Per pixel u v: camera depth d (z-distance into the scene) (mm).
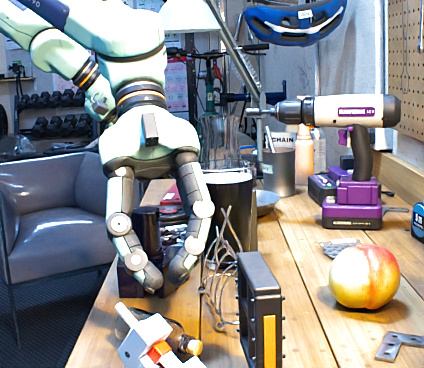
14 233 2428
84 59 1058
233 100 3178
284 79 3193
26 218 2757
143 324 406
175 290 760
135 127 623
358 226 979
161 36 685
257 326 440
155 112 638
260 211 1058
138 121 627
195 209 602
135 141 618
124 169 624
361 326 632
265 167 1237
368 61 1478
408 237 929
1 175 2873
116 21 670
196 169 620
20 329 2649
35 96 6505
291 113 981
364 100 948
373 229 974
